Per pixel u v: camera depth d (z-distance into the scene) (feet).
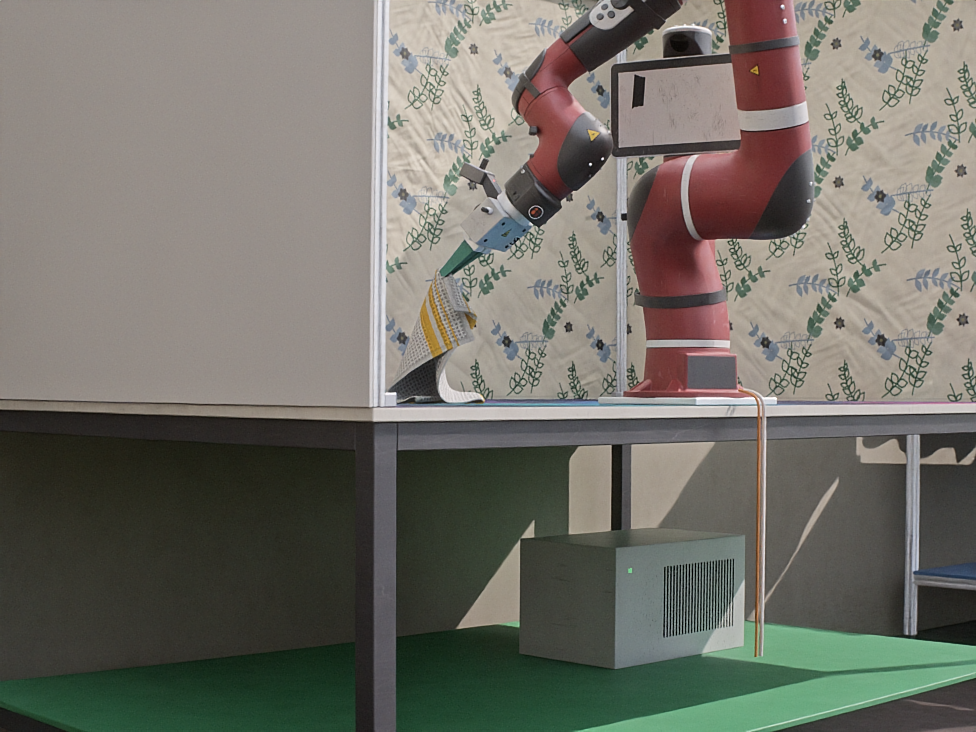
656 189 8.331
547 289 13.522
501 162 13.174
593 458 14.125
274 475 11.966
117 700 9.405
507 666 10.852
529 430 7.412
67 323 8.588
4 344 9.129
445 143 12.757
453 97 12.820
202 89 7.687
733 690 9.947
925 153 11.959
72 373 8.538
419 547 12.853
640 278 8.650
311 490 12.182
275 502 11.968
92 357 8.385
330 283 6.930
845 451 16.503
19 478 10.619
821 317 12.629
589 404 8.627
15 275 9.047
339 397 6.870
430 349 8.501
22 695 9.449
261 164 7.317
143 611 11.221
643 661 10.937
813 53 12.711
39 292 8.830
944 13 11.839
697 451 15.009
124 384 8.143
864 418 9.287
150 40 8.049
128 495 11.163
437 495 12.980
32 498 10.679
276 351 7.202
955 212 11.768
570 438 7.596
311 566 12.171
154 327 7.944
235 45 7.496
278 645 11.962
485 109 13.058
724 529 15.249
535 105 8.366
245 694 9.711
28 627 10.635
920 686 9.972
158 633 11.296
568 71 8.441
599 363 13.948
